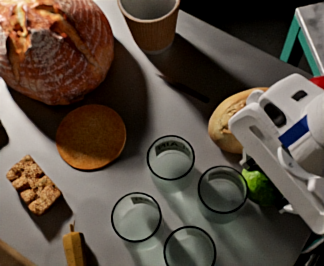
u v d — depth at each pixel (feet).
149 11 2.647
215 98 2.508
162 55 2.637
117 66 2.626
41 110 2.541
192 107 2.494
